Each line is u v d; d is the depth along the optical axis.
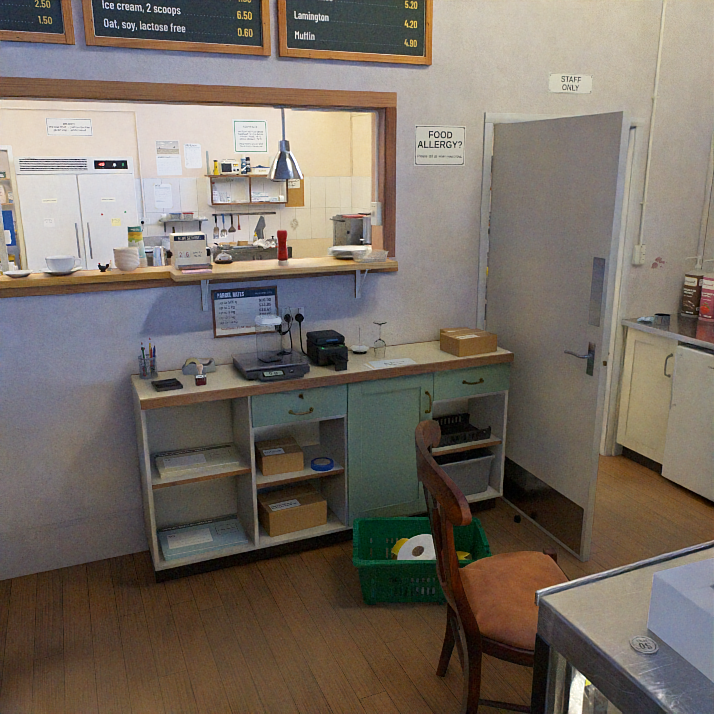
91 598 3.078
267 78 3.150
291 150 9.124
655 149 4.120
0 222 6.256
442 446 3.621
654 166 4.148
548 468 3.507
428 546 3.033
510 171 3.559
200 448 3.404
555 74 3.726
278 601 3.049
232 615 2.955
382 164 3.480
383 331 3.699
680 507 3.869
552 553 2.542
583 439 3.225
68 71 2.835
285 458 3.305
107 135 8.224
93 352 3.141
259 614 2.961
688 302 4.355
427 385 3.409
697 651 0.767
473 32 3.488
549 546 3.479
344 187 9.527
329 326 3.568
